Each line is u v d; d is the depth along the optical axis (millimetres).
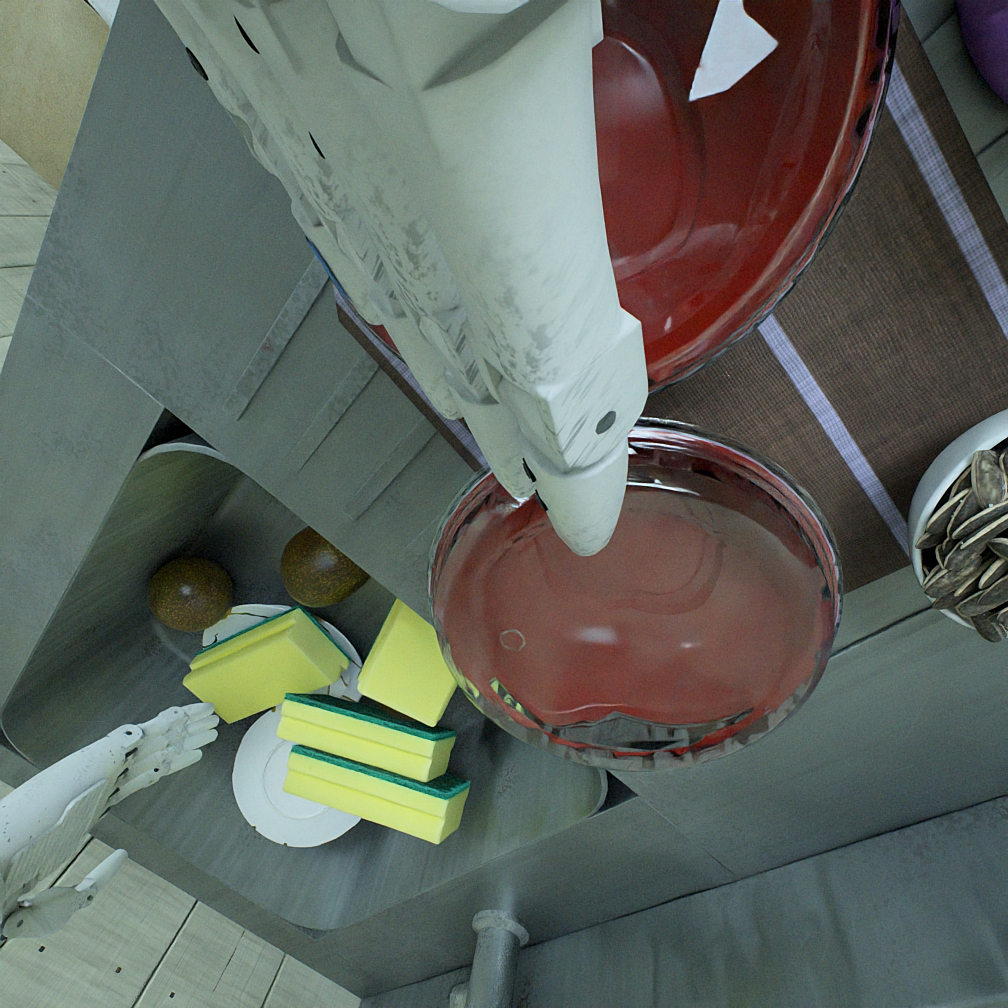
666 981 384
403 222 52
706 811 367
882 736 309
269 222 237
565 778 440
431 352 91
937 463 205
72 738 541
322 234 88
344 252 81
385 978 594
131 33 212
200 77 215
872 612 273
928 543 200
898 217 194
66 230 256
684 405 239
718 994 354
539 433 59
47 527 354
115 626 568
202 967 561
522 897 463
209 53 66
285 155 66
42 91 1056
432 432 268
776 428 237
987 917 283
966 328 206
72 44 1007
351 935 559
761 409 234
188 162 231
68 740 538
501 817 471
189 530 513
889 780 324
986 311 203
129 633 603
